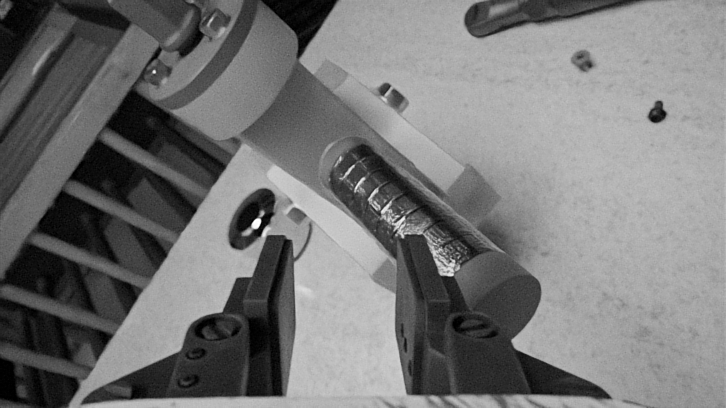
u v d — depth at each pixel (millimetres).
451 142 505
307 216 333
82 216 2028
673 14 413
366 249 300
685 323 312
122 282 1558
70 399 1426
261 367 106
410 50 615
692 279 320
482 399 73
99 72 932
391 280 308
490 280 169
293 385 490
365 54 673
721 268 313
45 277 2028
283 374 120
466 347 97
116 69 912
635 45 423
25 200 898
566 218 393
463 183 295
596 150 402
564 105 440
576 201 394
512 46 511
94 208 2095
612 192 379
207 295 651
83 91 965
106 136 950
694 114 366
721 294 307
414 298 113
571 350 347
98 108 916
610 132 402
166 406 71
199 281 677
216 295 638
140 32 915
